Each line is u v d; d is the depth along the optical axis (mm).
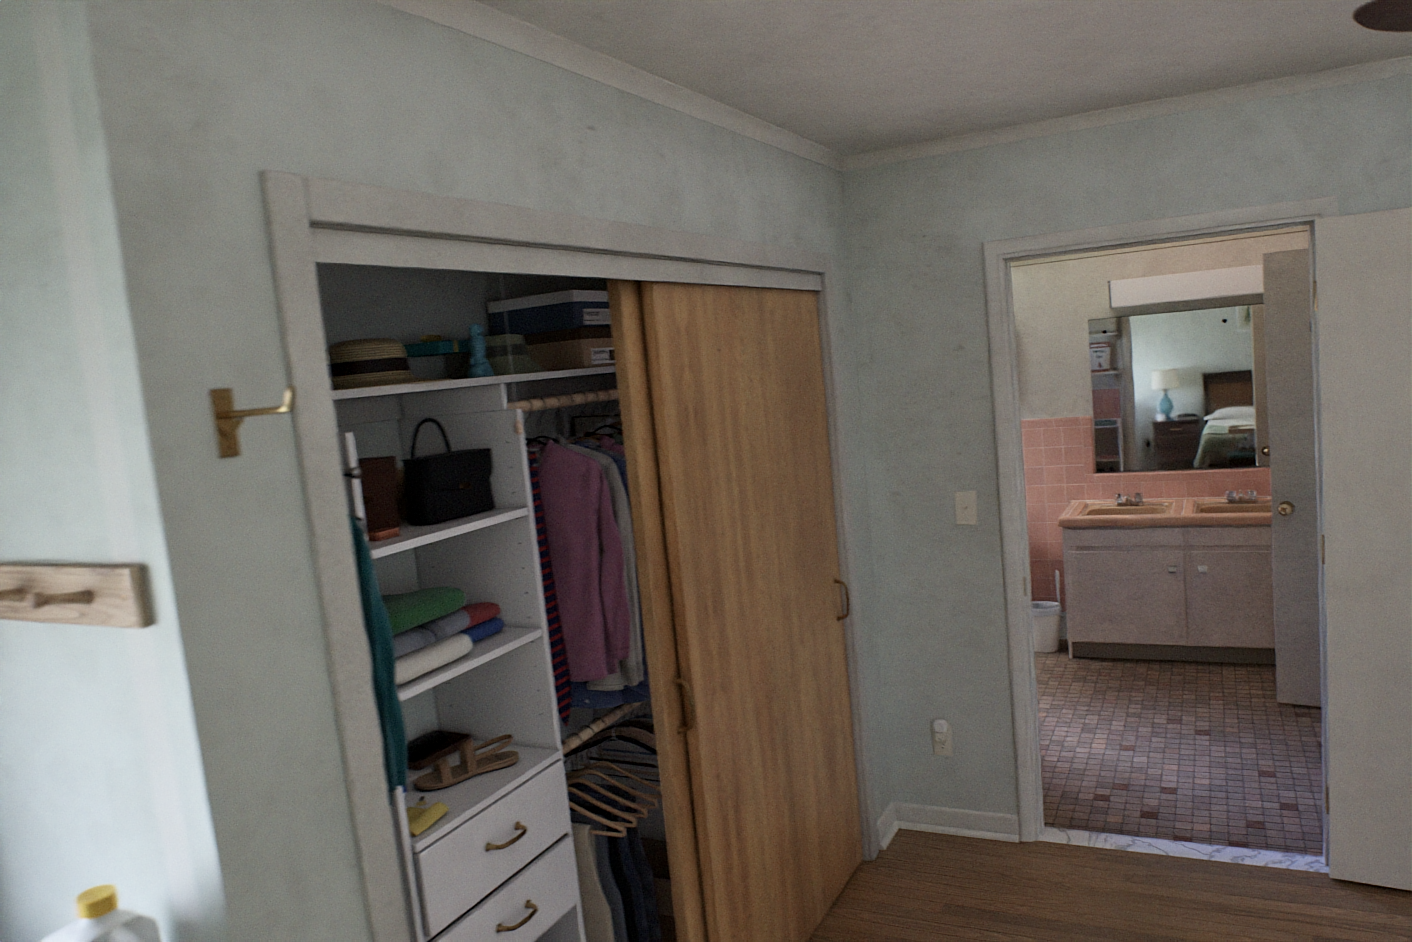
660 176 2359
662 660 2408
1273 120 2897
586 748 3072
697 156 2531
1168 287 5324
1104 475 5700
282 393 1388
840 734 3344
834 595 3338
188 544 1252
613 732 2972
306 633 1410
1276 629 4467
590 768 2863
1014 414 3379
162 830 1314
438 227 1655
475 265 1758
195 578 1259
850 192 3498
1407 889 2955
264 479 1357
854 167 3472
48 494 1322
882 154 3407
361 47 1537
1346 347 2850
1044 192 3212
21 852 1495
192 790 1271
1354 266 2810
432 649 2236
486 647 2397
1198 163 3002
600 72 2123
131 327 1194
